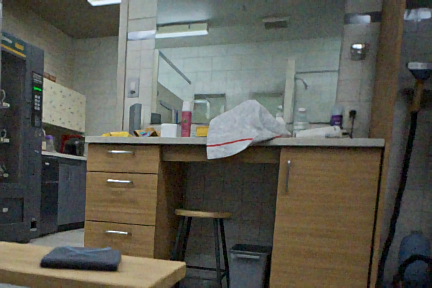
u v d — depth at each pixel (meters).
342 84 2.327
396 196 2.170
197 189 2.655
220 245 2.631
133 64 2.738
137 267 0.973
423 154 2.220
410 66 2.086
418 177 2.236
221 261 2.636
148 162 2.203
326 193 1.918
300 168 1.948
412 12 2.189
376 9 2.245
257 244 2.552
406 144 2.244
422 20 2.177
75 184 5.368
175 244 2.330
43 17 5.451
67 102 5.726
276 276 2.022
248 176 2.540
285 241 1.995
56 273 0.873
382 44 2.119
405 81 2.223
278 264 2.014
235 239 2.596
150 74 2.704
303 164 1.942
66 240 4.568
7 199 3.863
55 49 5.816
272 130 2.038
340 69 2.325
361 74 2.292
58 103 5.522
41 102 4.197
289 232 1.986
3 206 3.819
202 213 2.235
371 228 1.865
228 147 2.020
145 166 2.210
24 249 1.142
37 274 0.876
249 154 2.068
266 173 2.503
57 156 4.888
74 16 5.368
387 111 1.824
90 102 6.233
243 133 2.008
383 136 1.865
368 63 2.276
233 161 2.098
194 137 2.088
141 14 2.694
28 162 4.088
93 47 6.149
